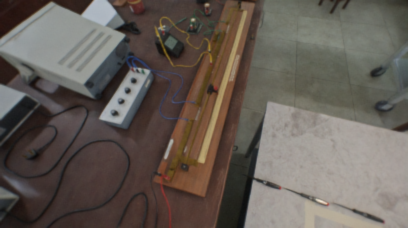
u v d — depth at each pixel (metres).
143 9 1.212
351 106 1.789
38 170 0.691
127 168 0.677
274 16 2.603
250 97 1.888
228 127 0.757
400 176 0.642
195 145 0.688
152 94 0.860
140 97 0.814
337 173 0.655
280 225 0.579
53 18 0.816
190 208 0.607
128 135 0.754
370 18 2.500
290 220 0.586
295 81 1.976
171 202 0.618
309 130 0.745
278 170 0.668
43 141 0.753
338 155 0.688
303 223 0.580
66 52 0.761
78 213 0.610
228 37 0.955
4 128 0.740
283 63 2.120
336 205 0.603
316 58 2.144
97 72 0.777
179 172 0.639
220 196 0.623
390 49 2.177
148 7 1.251
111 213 0.607
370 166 0.663
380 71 1.881
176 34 1.086
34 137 0.764
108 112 0.738
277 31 2.426
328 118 0.771
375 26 2.408
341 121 0.761
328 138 0.725
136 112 0.811
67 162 0.699
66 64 0.738
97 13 1.128
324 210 0.596
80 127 0.774
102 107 0.831
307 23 2.494
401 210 0.589
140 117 0.797
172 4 1.260
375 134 0.726
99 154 0.715
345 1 2.735
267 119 0.779
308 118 0.774
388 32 2.336
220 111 0.762
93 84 0.748
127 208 0.613
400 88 1.558
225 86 0.823
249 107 1.826
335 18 2.529
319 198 0.615
